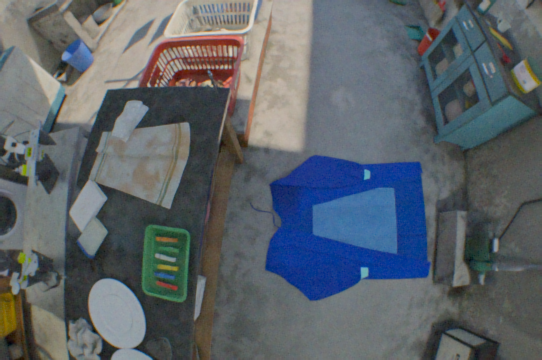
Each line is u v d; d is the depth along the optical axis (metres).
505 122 0.945
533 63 0.557
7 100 0.908
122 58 1.706
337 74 1.644
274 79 1.622
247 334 1.239
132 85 1.625
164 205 0.671
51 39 1.378
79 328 0.545
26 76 1.036
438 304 1.262
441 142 1.536
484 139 1.225
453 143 1.538
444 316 1.237
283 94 1.592
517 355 0.562
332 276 1.312
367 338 1.226
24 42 1.086
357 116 1.563
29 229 0.682
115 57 1.714
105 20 1.831
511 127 0.961
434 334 1.207
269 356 1.205
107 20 1.828
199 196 0.682
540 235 0.689
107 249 0.637
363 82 1.634
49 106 1.407
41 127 0.412
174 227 0.660
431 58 1.563
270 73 1.635
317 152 1.497
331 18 1.807
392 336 1.223
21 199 1.163
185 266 0.603
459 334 1.031
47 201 0.715
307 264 1.338
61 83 1.671
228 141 1.092
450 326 1.214
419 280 1.308
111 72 1.670
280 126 1.535
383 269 1.326
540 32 0.542
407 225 1.391
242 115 1.224
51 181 0.725
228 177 1.250
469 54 0.993
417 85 1.653
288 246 1.358
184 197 0.681
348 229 1.385
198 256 0.646
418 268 1.322
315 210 1.411
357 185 1.447
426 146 1.524
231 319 1.260
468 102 1.145
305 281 1.311
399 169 1.475
